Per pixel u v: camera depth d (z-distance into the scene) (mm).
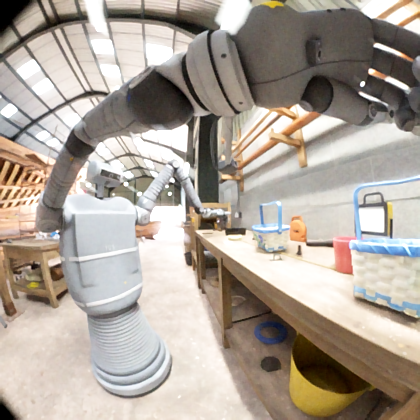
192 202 1176
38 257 870
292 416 258
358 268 203
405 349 62
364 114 102
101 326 492
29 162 2025
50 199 320
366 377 107
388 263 146
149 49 3884
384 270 153
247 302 1329
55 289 990
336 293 249
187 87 97
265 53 65
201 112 137
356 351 119
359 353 113
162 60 4594
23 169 2209
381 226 390
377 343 96
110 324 518
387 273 146
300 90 99
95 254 533
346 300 214
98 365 415
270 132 858
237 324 1021
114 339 501
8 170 1608
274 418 283
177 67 83
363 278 191
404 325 95
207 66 74
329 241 655
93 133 205
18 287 665
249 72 82
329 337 170
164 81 98
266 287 368
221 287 943
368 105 95
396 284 128
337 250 356
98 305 483
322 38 55
